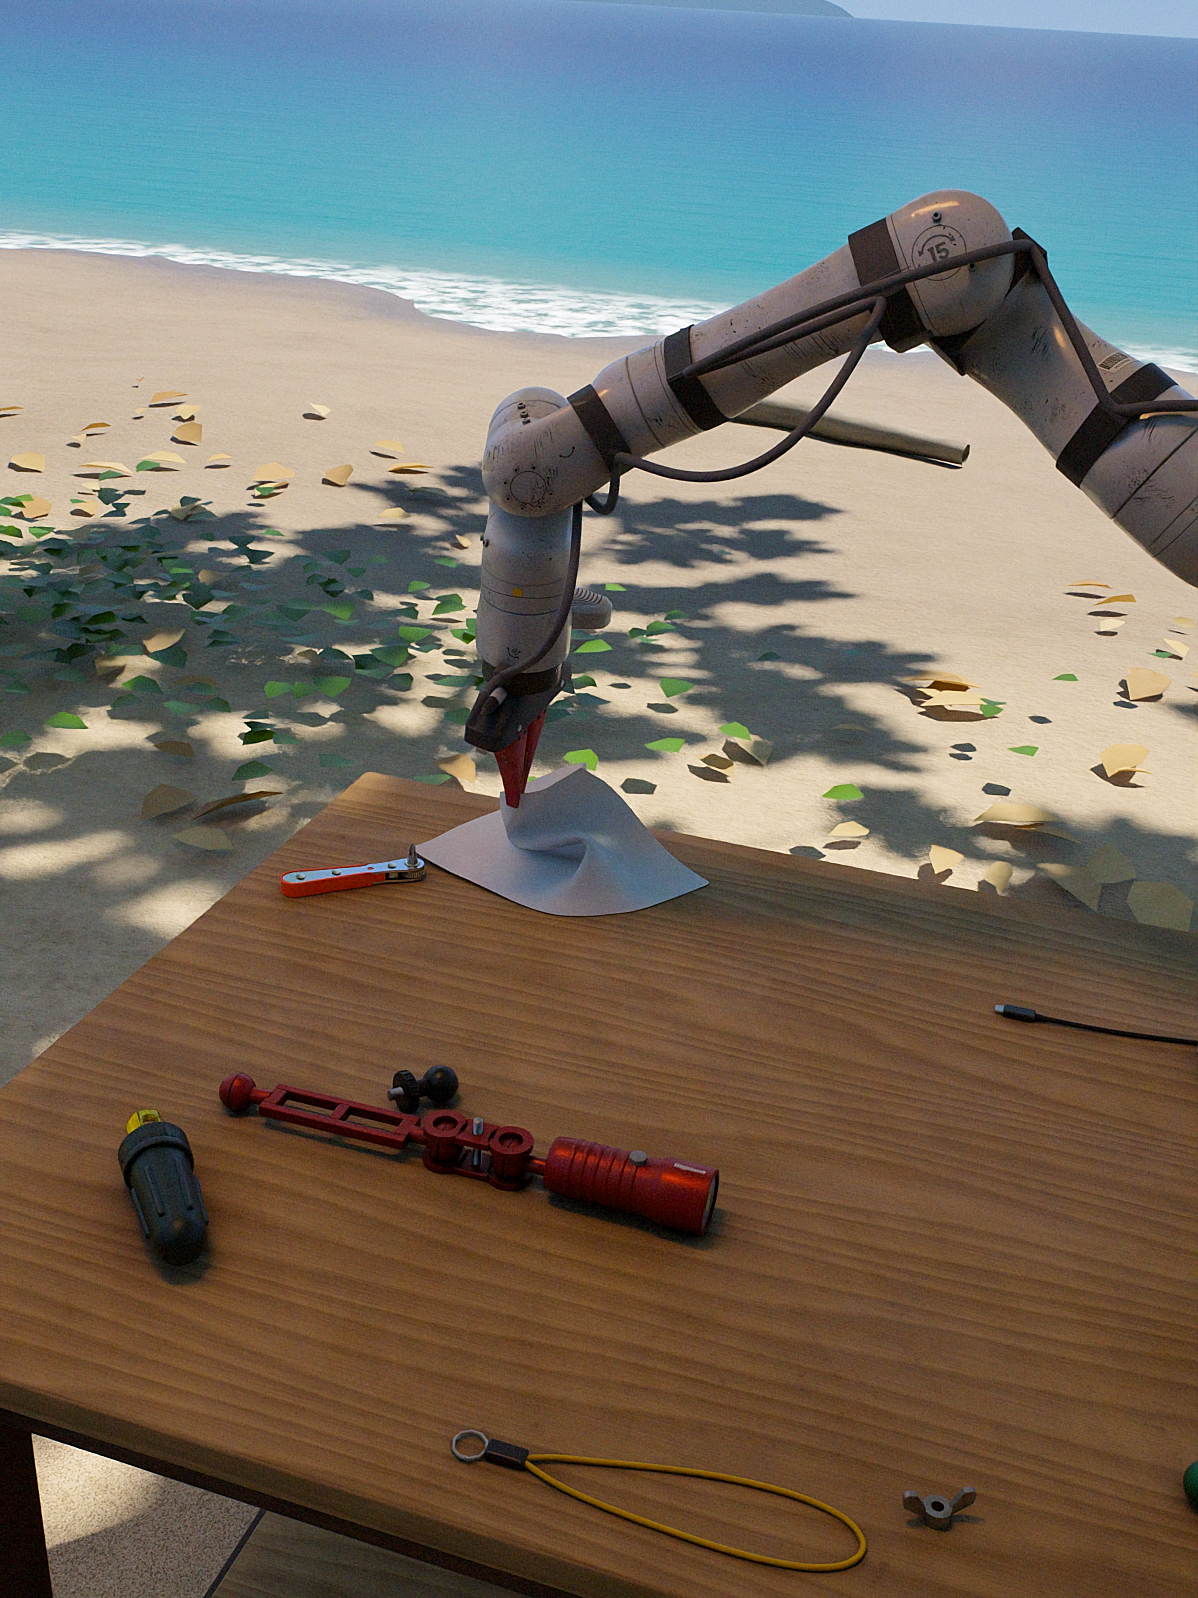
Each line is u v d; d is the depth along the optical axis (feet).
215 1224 3.306
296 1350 3.013
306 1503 2.789
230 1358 2.987
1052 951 4.463
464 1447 2.833
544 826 4.794
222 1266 3.200
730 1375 3.016
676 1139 3.635
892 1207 3.466
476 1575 2.972
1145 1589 2.649
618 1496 2.758
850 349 3.608
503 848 4.781
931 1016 4.139
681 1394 2.968
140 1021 3.932
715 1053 3.942
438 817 4.988
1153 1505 2.801
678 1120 3.697
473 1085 3.774
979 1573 2.660
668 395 3.740
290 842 4.792
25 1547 3.482
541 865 4.696
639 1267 3.260
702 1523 2.718
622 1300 3.175
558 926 4.441
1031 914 4.643
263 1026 3.941
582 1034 3.984
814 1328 3.135
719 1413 2.933
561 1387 2.968
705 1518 2.727
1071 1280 3.294
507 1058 3.877
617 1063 3.883
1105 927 4.599
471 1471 2.788
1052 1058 4.000
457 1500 2.733
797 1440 2.887
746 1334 3.111
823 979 4.270
